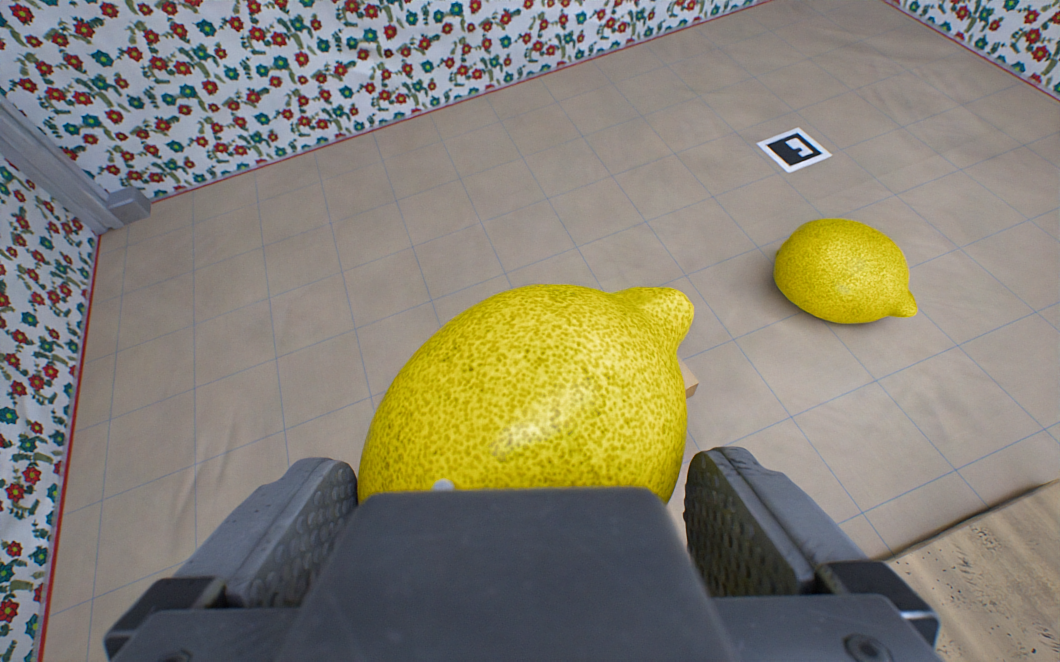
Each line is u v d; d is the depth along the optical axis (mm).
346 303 465
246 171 588
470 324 115
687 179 503
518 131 573
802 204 469
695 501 122
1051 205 437
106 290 509
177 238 539
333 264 493
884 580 72
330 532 110
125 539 369
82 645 334
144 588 349
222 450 399
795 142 514
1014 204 442
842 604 62
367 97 572
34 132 475
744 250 448
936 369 370
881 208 456
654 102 574
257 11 472
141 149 530
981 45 552
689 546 126
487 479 97
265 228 532
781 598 63
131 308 492
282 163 589
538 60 612
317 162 583
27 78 450
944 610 278
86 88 471
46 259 470
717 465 108
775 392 375
